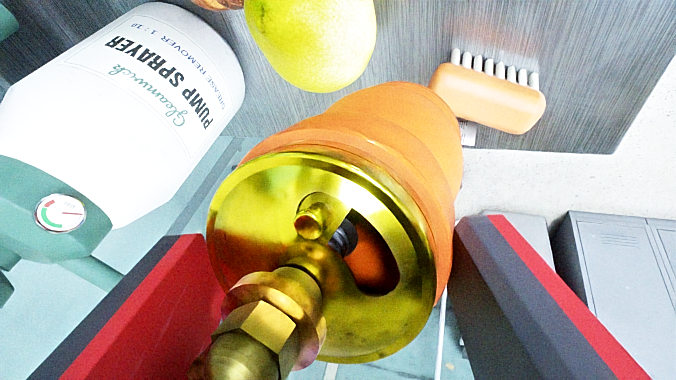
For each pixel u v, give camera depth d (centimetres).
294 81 23.7
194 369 5.4
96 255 44.9
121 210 24.3
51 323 40.4
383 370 166.0
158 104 25.0
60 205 20.3
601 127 29.2
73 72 22.7
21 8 33.3
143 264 5.5
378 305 5.3
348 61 22.5
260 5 18.8
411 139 6.6
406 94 9.9
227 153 69.3
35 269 38.2
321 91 25.1
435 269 5.2
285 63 21.8
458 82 24.3
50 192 20.5
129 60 24.7
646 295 126.1
